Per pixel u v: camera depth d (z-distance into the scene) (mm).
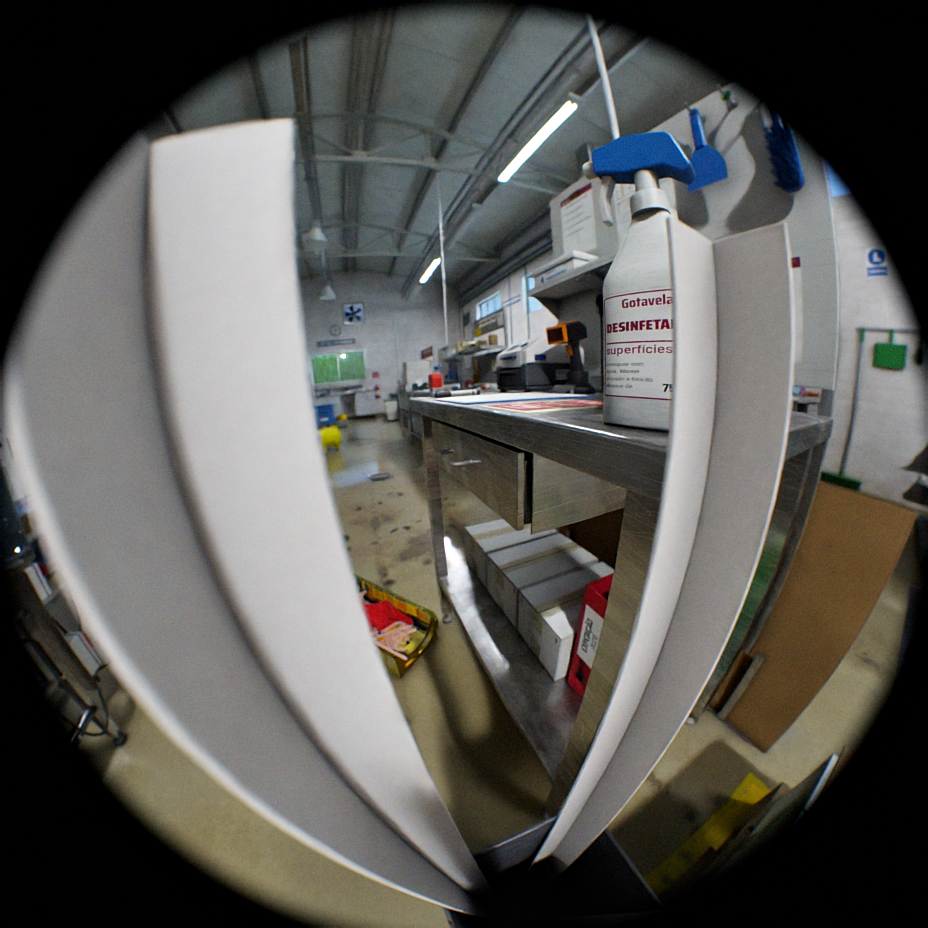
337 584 65
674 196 510
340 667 71
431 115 2749
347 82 2039
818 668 398
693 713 623
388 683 78
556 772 442
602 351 806
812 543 446
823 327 330
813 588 438
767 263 72
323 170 3656
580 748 339
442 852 132
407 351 10025
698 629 121
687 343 94
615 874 156
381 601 1186
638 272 197
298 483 58
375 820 90
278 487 56
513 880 352
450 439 647
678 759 548
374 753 83
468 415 493
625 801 157
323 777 68
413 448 4565
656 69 1506
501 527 1144
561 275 814
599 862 182
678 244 83
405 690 882
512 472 406
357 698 75
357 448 4869
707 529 117
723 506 109
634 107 2120
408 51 1714
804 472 387
